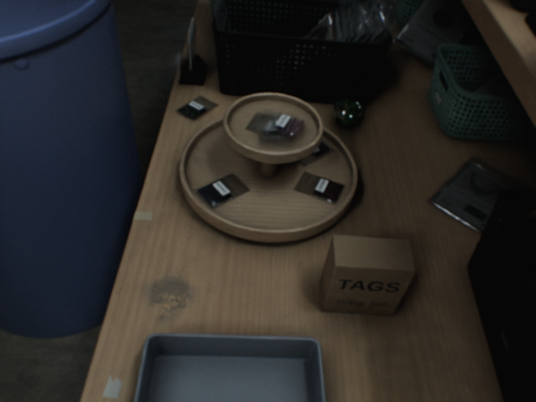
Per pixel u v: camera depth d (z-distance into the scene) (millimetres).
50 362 1083
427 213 799
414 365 611
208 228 743
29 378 1055
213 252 712
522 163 908
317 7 1008
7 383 1044
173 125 913
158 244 715
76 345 1115
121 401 554
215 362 591
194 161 808
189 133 900
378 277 590
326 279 632
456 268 723
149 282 668
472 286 695
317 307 659
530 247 701
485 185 848
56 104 725
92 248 971
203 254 708
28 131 720
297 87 967
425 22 1120
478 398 587
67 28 670
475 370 612
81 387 1049
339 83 978
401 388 589
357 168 865
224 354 592
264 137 721
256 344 577
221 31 876
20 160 745
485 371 612
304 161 828
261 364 593
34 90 686
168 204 772
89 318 1114
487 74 1025
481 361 621
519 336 552
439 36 1114
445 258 735
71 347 1111
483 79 1112
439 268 721
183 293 660
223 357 595
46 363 1081
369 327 644
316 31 993
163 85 1873
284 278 689
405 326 649
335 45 888
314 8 1086
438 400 581
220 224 711
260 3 1007
